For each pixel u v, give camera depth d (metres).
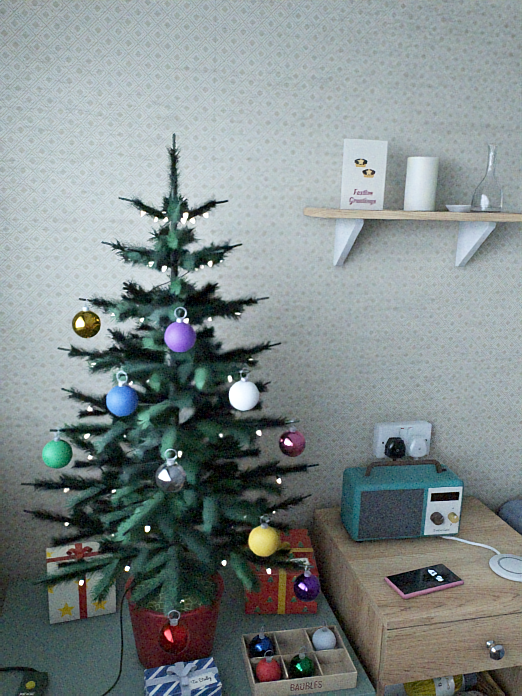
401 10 1.428
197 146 1.401
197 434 1.111
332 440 1.648
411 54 1.456
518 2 1.481
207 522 1.046
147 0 1.312
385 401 1.654
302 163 1.461
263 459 1.618
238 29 1.363
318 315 1.557
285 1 1.370
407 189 1.443
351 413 1.641
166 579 1.098
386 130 1.485
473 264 1.616
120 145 1.366
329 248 1.523
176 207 1.044
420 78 1.474
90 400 1.229
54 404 1.468
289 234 1.494
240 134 1.415
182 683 1.142
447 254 1.594
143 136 1.372
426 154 1.520
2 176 1.331
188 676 1.171
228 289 1.493
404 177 1.522
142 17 1.317
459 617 1.267
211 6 1.341
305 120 1.439
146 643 1.225
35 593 1.481
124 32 1.316
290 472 1.227
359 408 1.643
